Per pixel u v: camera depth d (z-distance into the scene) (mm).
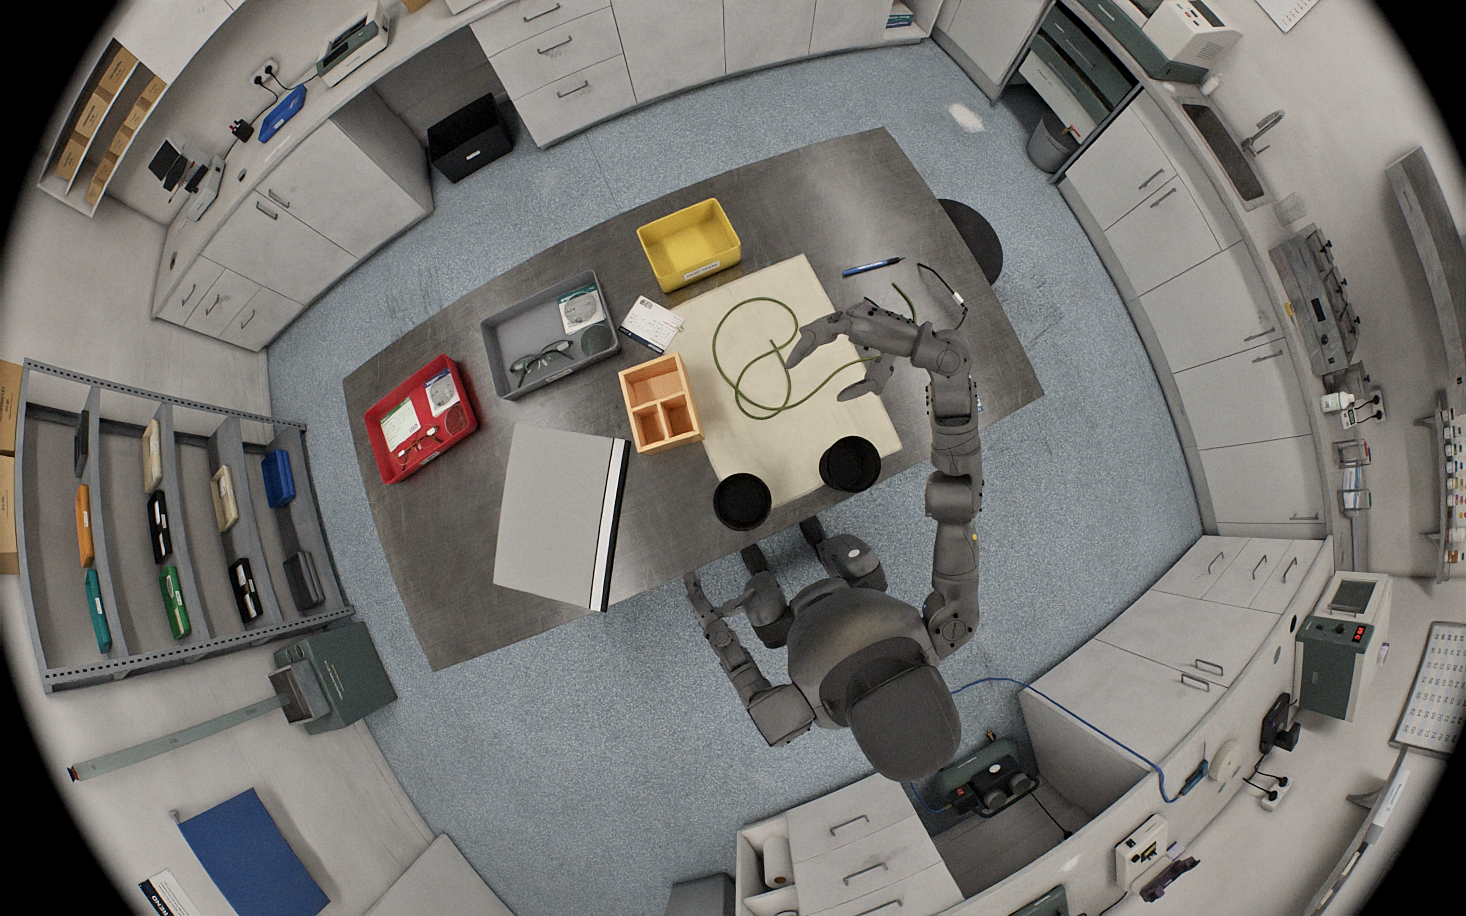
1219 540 1469
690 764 1612
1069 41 1175
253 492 1478
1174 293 1434
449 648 789
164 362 972
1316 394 851
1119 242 1620
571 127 1754
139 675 463
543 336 846
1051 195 1867
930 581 1689
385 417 829
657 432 824
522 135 1881
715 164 1854
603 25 1284
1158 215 1327
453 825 1545
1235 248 1018
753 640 1667
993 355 851
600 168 1854
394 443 824
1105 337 1794
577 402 838
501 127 1687
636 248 868
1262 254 898
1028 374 848
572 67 1426
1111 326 1800
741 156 1860
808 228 874
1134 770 848
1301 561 895
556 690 1638
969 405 498
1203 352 1391
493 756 1599
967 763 1498
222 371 1395
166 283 880
